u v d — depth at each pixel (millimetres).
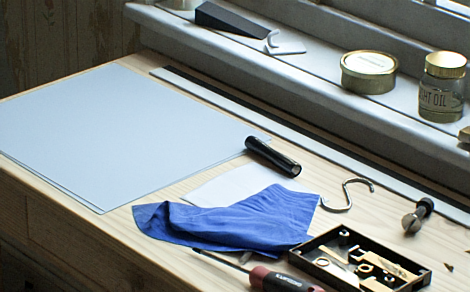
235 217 1813
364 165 1966
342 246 1774
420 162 1968
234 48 2173
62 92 2165
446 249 1778
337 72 2101
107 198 1870
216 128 2065
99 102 2136
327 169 1963
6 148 1993
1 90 2796
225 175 1939
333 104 2028
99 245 1870
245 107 2128
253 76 2179
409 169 2009
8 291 2765
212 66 2247
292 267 1731
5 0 2676
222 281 1699
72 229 1909
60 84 2191
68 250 1935
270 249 1749
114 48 2458
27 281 2858
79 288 2784
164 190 1898
